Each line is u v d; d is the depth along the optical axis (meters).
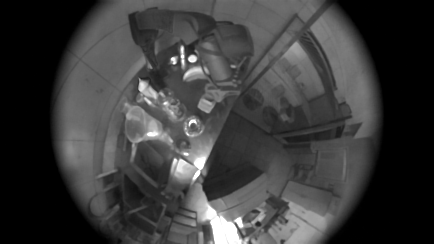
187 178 0.292
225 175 1.031
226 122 1.274
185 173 0.298
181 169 0.298
